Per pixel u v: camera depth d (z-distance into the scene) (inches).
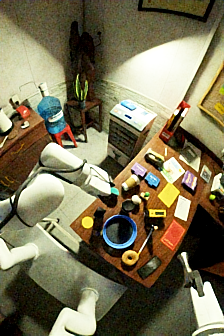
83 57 31.30
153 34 18.08
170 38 16.53
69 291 15.99
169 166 29.83
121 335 16.37
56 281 16.94
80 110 47.11
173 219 22.69
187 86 24.81
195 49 14.94
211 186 27.83
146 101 39.43
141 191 25.69
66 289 16.18
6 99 27.10
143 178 27.39
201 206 24.53
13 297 19.57
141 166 28.17
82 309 9.97
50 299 24.59
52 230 42.76
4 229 5.49
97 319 11.99
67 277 18.06
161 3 8.89
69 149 65.14
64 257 20.72
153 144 33.37
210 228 39.18
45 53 25.70
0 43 11.52
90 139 70.17
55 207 7.78
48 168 8.63
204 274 31.98
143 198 24.83
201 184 27.90
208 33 9.46
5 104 28.00
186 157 31.65
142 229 21.40
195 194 26.18
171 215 23.16
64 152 10.05
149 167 29.12
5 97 26.24
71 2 12.93
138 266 17.32
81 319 7.25
